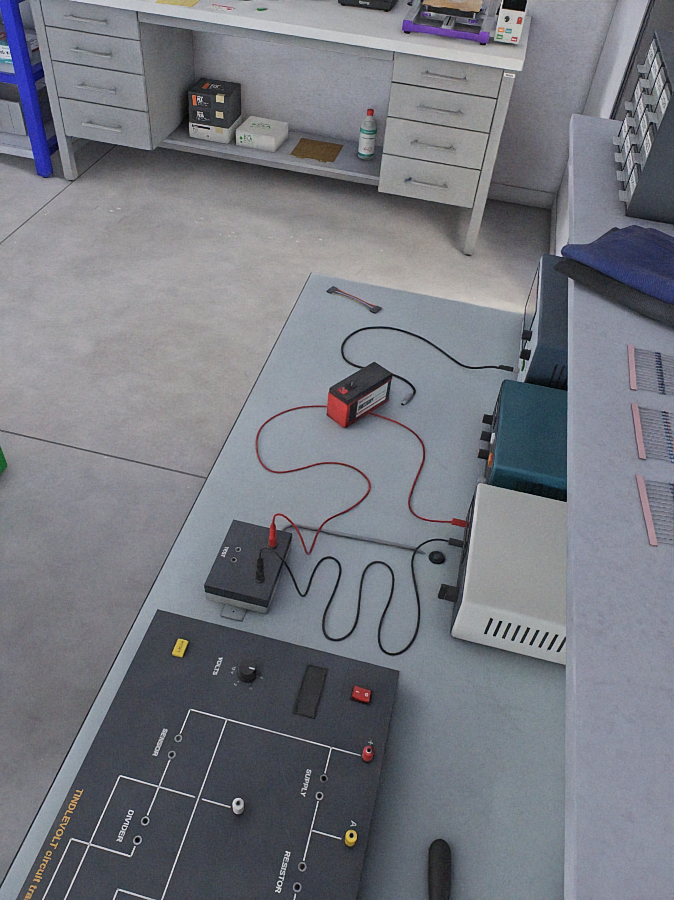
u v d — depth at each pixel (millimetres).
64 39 3250
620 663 501
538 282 1379
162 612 921
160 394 2633
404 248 3525
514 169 3853
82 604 1994
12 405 2533
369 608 1007
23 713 1767
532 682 945
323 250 3452
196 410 2587
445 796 835
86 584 2040
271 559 1009
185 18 3073
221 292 3133
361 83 3736
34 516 2196
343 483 1171
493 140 3116
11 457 2360
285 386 1332
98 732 807
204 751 801
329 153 3772
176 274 3207
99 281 3121
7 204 3535
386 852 788
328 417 1281
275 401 1300
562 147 3721
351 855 738
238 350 2853
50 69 3361
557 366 1227
